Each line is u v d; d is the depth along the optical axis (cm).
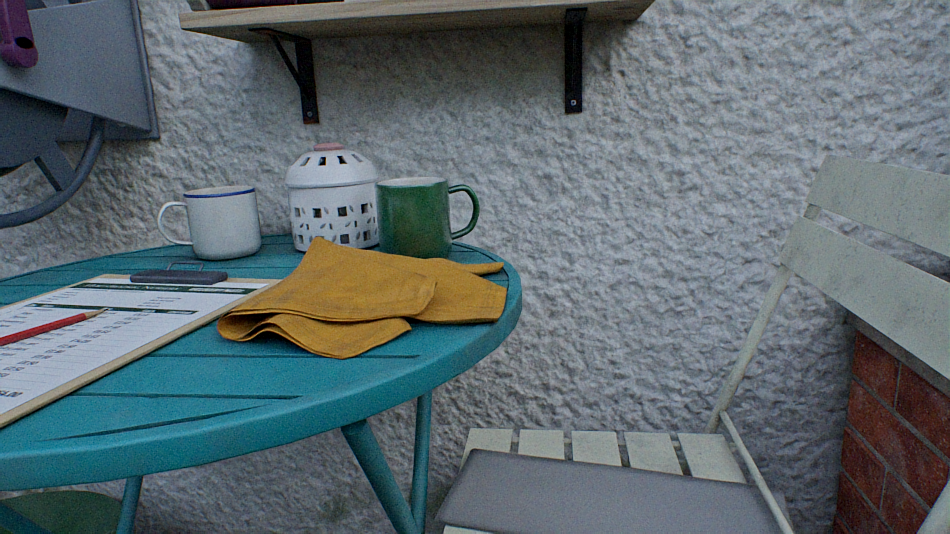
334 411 37.4
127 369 42.9
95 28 78.2
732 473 71.9
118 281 65.2
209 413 35.9
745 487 68.7
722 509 65.1
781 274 77.1
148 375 41.7
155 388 39.6
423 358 42.2
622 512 65.3
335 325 47.8
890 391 74.7
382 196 66.2
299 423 36.3
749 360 80.2
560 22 77.5
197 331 50.0
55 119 75.2
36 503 100.8
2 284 68.2
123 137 89.8
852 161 66.8
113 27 81.4
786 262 74.6
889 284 53.8
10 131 69.0
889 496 75.1
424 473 70.3
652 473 71.9
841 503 88.1
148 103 88.1
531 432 82.7
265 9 68.0
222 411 36.1
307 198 73.3
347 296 51.2
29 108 71.5
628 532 62.3
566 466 74.0
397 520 50.4
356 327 47.5
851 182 65.6
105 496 99.1
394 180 71.6
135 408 37.0
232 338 46.8
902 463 72.4
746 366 80.5
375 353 43.7
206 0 70.9
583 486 70.0
